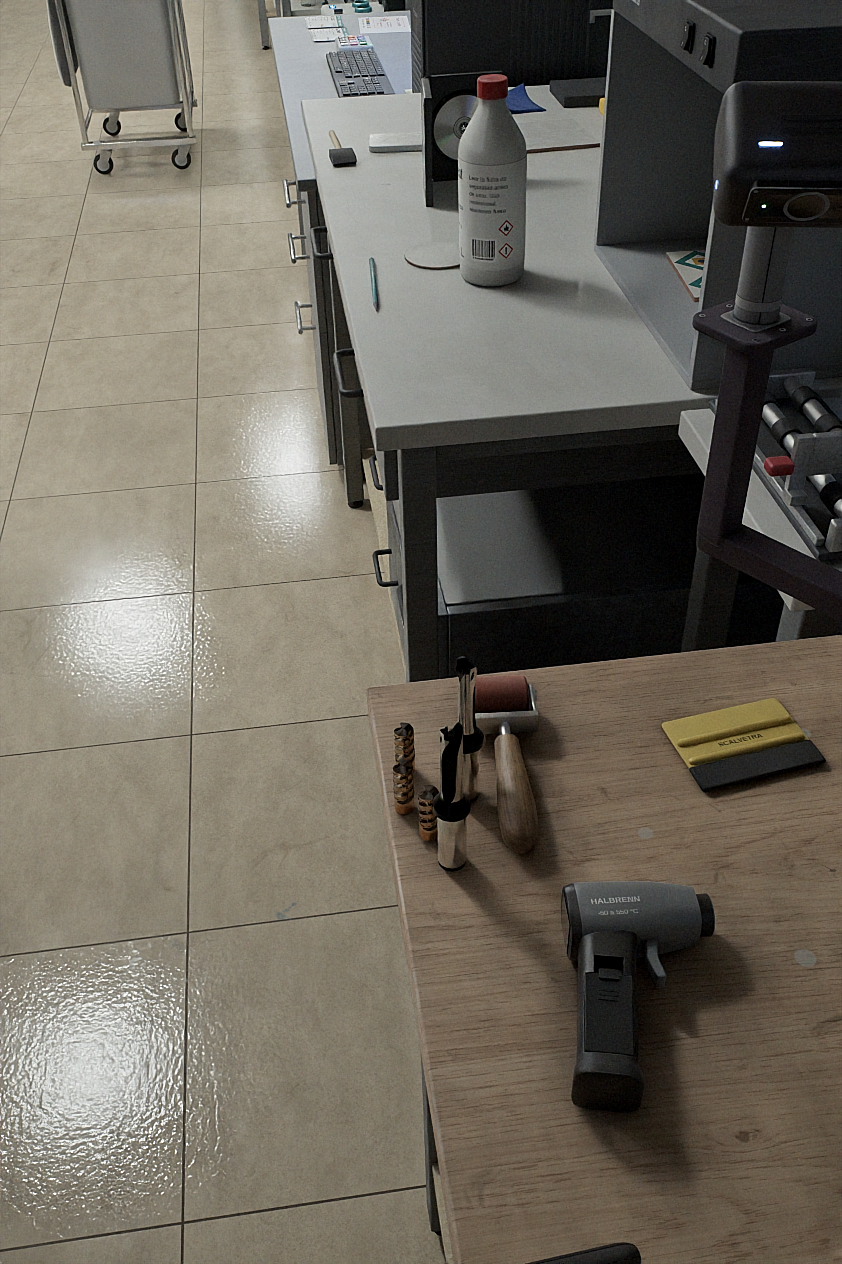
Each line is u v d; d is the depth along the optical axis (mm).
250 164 4772
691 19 1157
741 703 911
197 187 4562
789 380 1209
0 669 2315
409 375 1317
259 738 2146
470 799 833
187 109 4596
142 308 3670
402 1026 1677
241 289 3770
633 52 1428
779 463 1034
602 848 801
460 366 1331
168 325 3566
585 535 1702
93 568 2577
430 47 2250
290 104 2776
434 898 771
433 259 1572
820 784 843
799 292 1216
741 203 623
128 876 1902
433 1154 1306
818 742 876
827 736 881
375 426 1228
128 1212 1480
